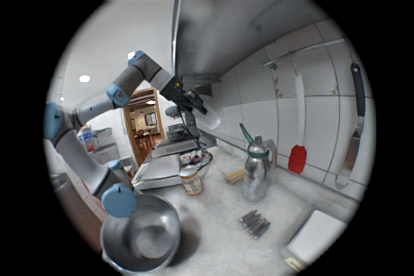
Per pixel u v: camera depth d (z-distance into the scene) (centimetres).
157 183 34.1
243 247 10.2
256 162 21.5
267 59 23.1
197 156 57.9
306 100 16.2
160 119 219.9
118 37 44.1
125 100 15.8
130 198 13.0
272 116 29.3
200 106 27.4
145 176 34.1
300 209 13.4
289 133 23.8
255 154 21.1
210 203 26.9
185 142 77.0
